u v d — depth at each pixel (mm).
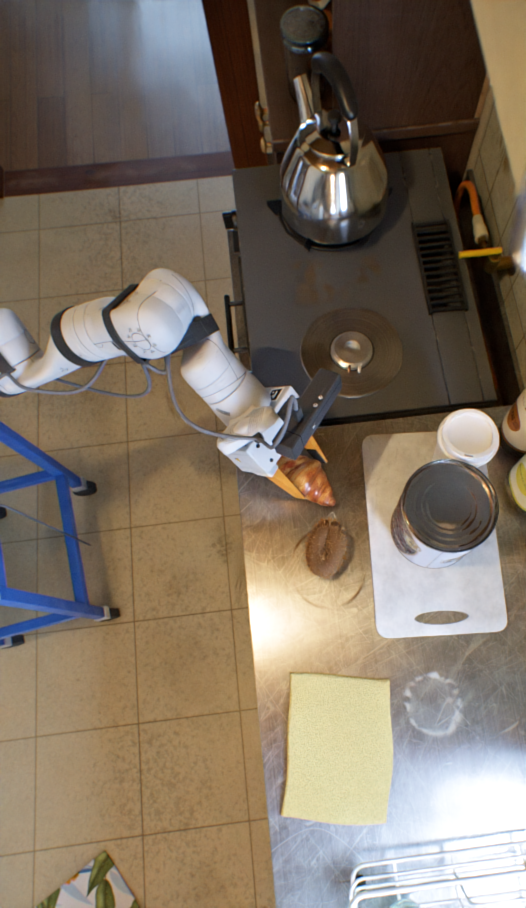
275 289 949
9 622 1583
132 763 1487
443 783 737
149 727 1510
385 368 907
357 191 852
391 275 955
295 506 835
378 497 827
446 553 685
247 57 1602
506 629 788
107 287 1864
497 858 648
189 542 1641
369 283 951
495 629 778
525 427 760
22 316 1837
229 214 1019
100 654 1560
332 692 763
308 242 944
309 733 749
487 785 737
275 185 1005
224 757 1491
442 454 742
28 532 1650
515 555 815
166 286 588
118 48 2129
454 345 920
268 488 842
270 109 1049
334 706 759
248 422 661
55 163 1995
